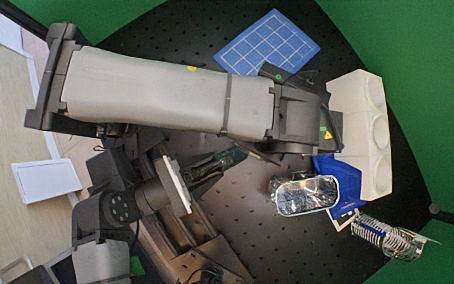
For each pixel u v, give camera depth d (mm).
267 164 549
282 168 548
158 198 285
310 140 171
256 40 584
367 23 473
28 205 892
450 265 334
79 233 181
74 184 1300
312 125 173
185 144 555
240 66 575
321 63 580
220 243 501
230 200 539
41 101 103
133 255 1143
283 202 525
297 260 519
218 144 555
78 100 115
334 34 592
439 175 465
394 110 553
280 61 577
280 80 291
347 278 509
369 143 432
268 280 513
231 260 496
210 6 602
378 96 494
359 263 514
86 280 149
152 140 529
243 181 544
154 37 590
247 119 156
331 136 243
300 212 418
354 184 465
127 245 205
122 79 129
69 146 1388
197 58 581
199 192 307
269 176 545
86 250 165
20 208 827
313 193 539
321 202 459
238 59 578
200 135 557
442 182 460
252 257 521
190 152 552
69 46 114
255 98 159
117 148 288
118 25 580
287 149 178
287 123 174
